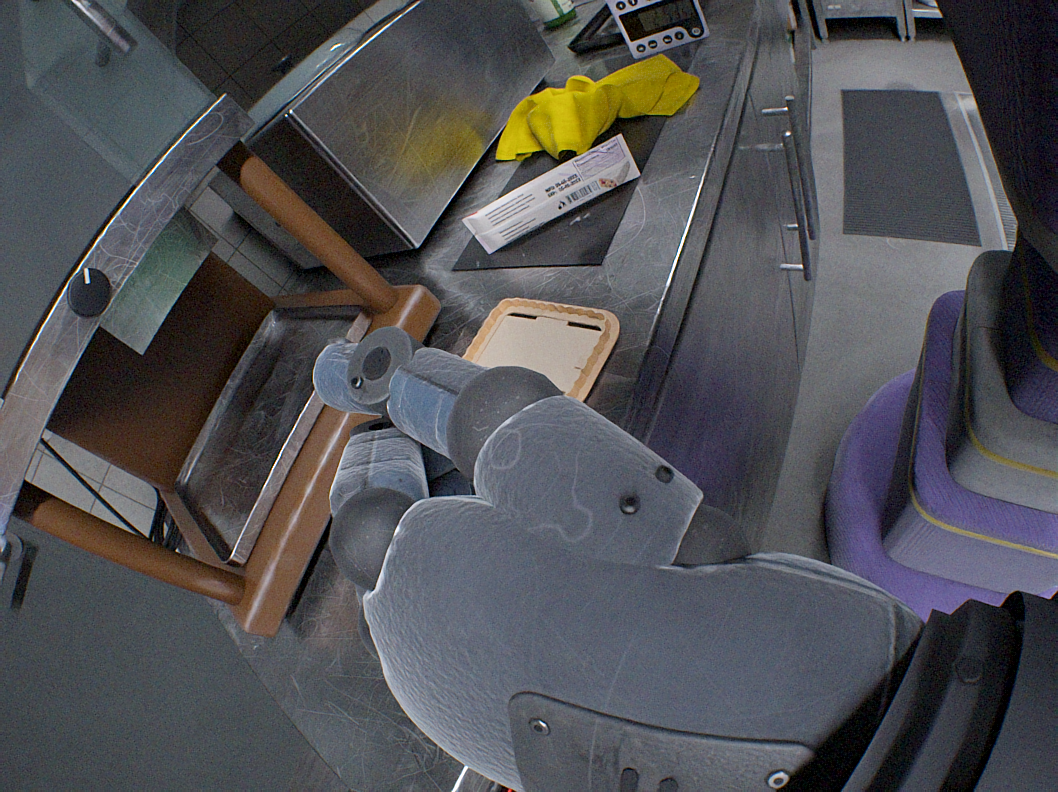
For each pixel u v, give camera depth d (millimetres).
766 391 602
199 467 432
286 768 843
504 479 69
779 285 605
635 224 346
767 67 511
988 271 367
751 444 568
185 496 413
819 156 1307
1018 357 290
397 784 215
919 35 1331
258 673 310
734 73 395
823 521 849
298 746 872
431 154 462
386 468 87
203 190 557
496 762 63
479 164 542
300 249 578
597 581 56
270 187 272
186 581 258
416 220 463
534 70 564
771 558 55
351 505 75
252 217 541
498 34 501
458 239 466
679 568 56
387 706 246
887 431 703
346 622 293
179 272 301
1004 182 140
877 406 737
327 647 290
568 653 52
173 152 205
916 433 464
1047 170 94
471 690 60
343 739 246
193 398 452
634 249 333
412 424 88
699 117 380
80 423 350
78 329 183
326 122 362
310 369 390
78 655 503
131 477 533
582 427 71
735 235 408
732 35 441
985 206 906
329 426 333
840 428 918
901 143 1148
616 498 61
